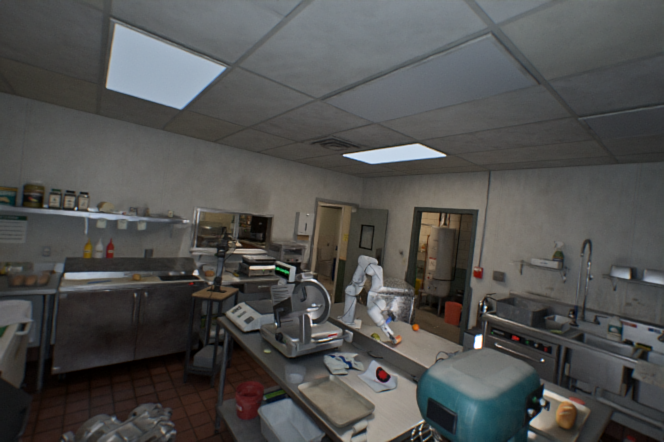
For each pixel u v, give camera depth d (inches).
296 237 194.74
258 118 109.36
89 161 127.74
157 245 145.92
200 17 53.96
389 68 64.54
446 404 36.66
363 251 214.28
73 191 118.59
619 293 114.71
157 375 120.20
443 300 264.66
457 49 53.97
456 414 35.35
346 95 79.27
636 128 80.34
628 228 114.16
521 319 119.10
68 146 123.26
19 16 59.90
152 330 122.46
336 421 50.93
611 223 117.97
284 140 138.04
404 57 59.72
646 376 88.92
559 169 132.45
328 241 376.33
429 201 181.85
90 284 108.71
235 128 126.57
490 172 154.57
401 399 59.59
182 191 150.95
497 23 47.36
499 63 57.07
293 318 78.02
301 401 55.93
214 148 158.92
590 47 50.69
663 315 105.67
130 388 110.22
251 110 101.40
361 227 217.40
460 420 35.16
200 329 147.80
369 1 45.62
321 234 374.83
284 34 56.37
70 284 106.20
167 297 124.96
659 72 55.56
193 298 116.23
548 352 108.77
